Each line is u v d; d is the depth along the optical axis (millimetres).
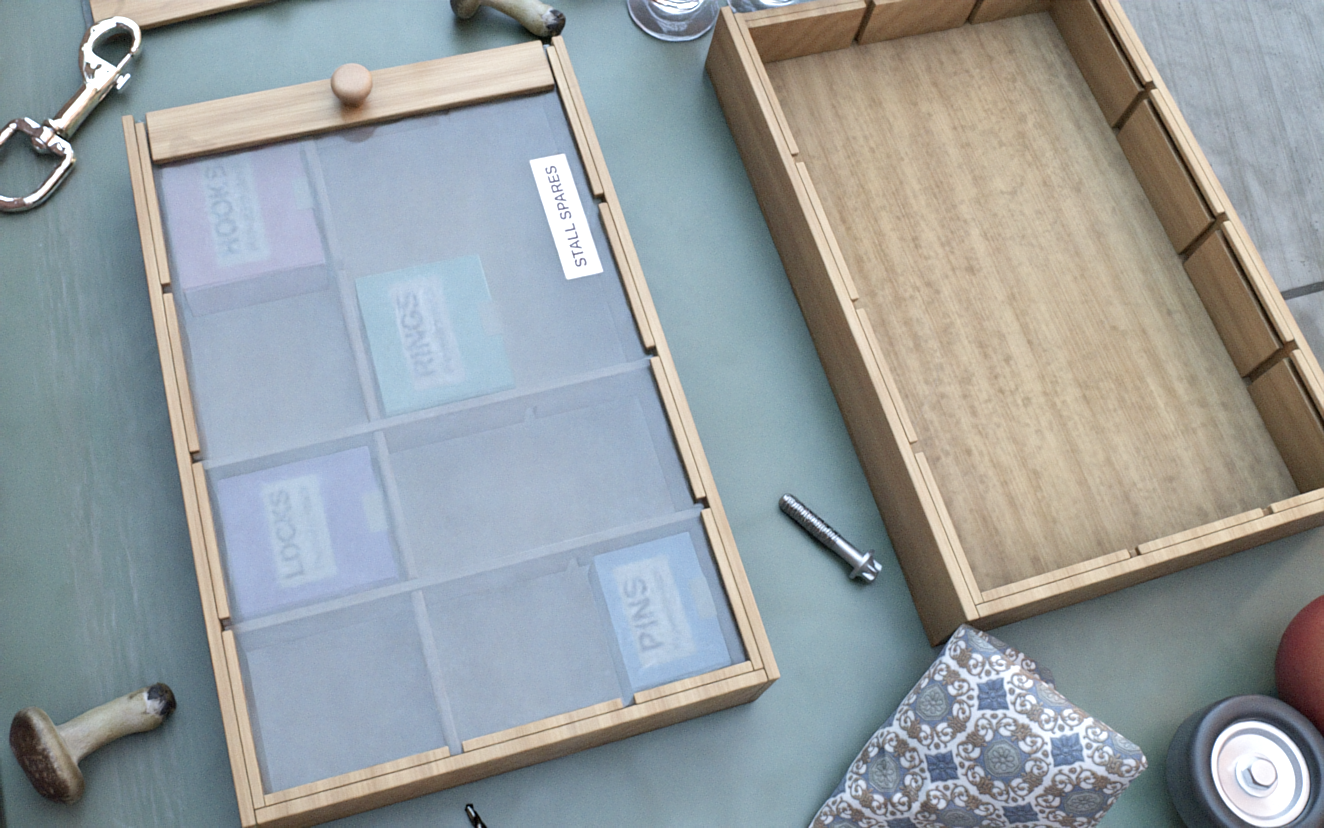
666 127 671
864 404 579
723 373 612
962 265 644
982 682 496
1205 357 633
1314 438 589
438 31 685
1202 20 1744
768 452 597
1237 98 1690
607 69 684
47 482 561
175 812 507
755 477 591
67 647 531
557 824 518
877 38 697
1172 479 603
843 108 680
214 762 517
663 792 527
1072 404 615
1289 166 1649
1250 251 614
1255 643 576
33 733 485
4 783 506
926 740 500
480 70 621
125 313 599
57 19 668
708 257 639
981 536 582
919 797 497
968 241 650
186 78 659
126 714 506
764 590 568
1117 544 586
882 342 621
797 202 606
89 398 580
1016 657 547
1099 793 473
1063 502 593
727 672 505
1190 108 1676
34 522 553
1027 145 680
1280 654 543
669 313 624
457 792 520
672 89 681
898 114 681
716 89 679
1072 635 571
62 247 611
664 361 562
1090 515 591
